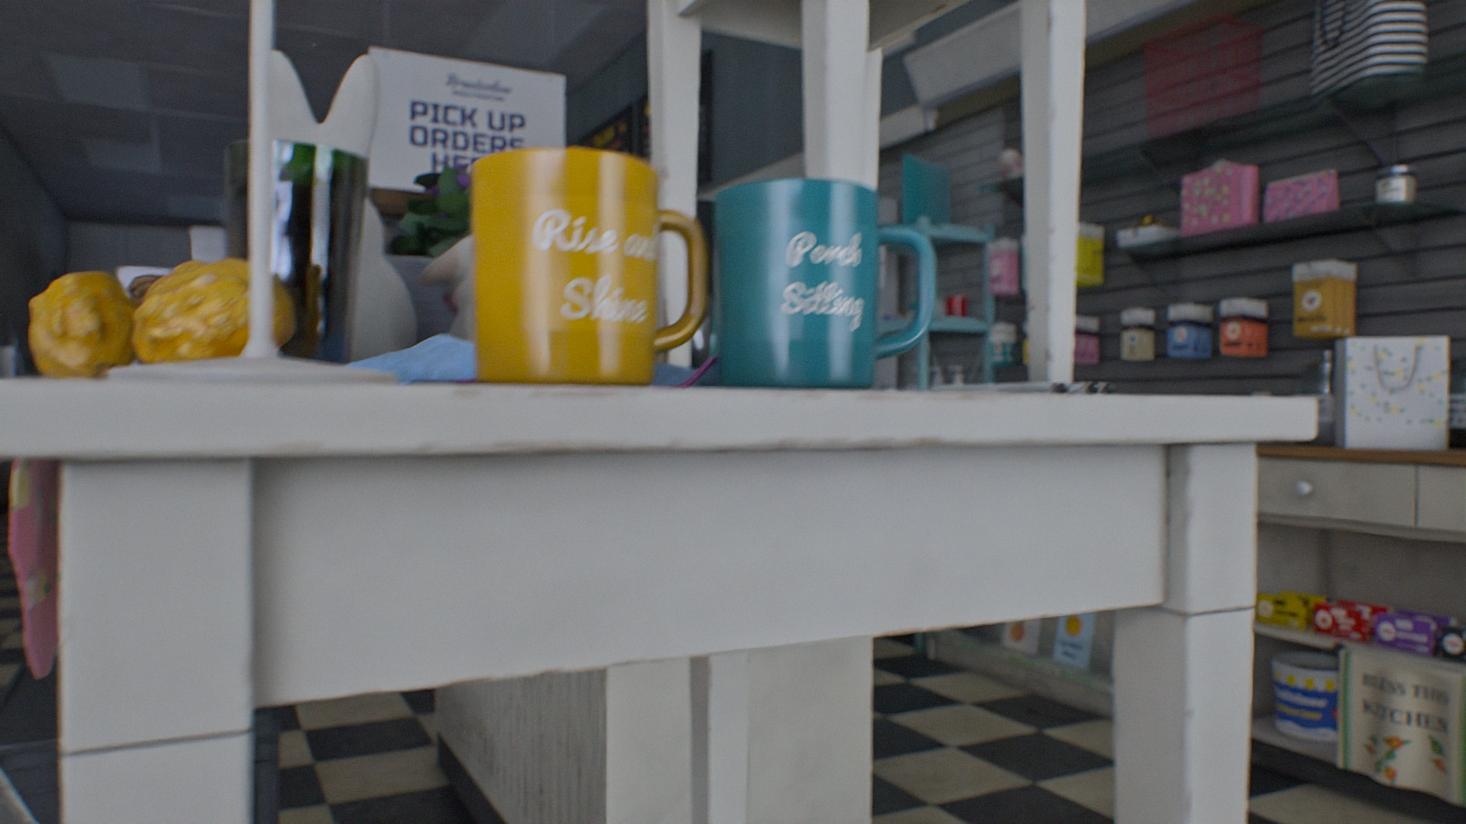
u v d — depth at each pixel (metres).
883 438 0.449
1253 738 2.655
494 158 0.438
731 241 0.501
